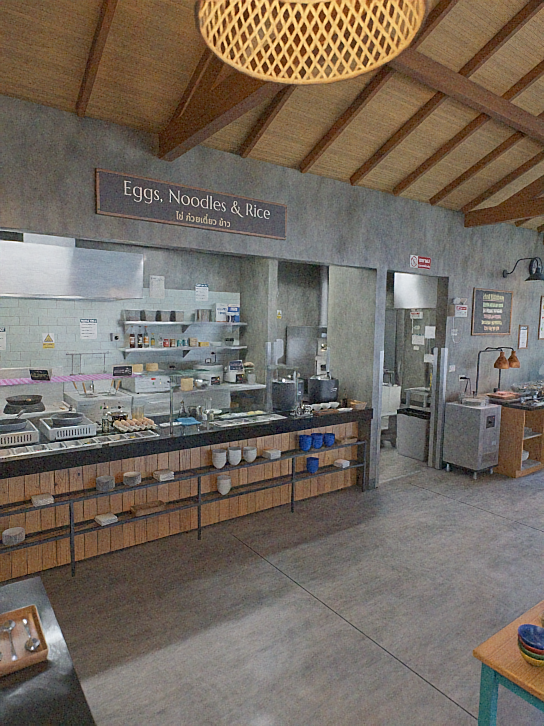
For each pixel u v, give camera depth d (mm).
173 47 2764
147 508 3611
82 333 5666
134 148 3217
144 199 3256
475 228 5680
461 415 5420
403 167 4450
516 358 5764
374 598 3029
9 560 3137
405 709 2167
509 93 3762
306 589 3118
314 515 4301
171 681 2312
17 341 5269
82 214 3060
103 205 3100
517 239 6274
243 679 2332
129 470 3570
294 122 3566
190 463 3871
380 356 4878
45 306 5405
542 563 3504
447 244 5382
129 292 4978
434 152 4340
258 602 2967
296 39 2032
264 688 2277
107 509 3497
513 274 6294
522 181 5233
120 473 3530
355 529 4026
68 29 2526
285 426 4181
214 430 3782
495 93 3780
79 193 3038
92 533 3447
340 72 3221
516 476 5423
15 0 2334
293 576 3274
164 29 2649
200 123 2786
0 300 5137
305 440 4400
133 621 2763
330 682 2321
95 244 5666
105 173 3090
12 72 2680
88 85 2778
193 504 3731
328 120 3629
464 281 5644
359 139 3924
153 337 6199
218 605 2930
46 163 2911
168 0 2505
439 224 5262
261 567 3386
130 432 3674
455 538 3887
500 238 6026
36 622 1414
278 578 3246
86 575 3246
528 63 3552
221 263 6695
